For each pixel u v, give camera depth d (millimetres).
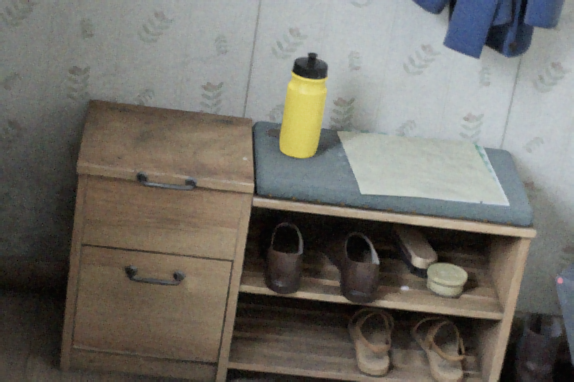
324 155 3146
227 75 3247
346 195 3013
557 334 3232
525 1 3086
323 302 3451
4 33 3191
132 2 3174
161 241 3045
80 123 3279
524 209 3053
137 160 3010
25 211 3358
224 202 3016
